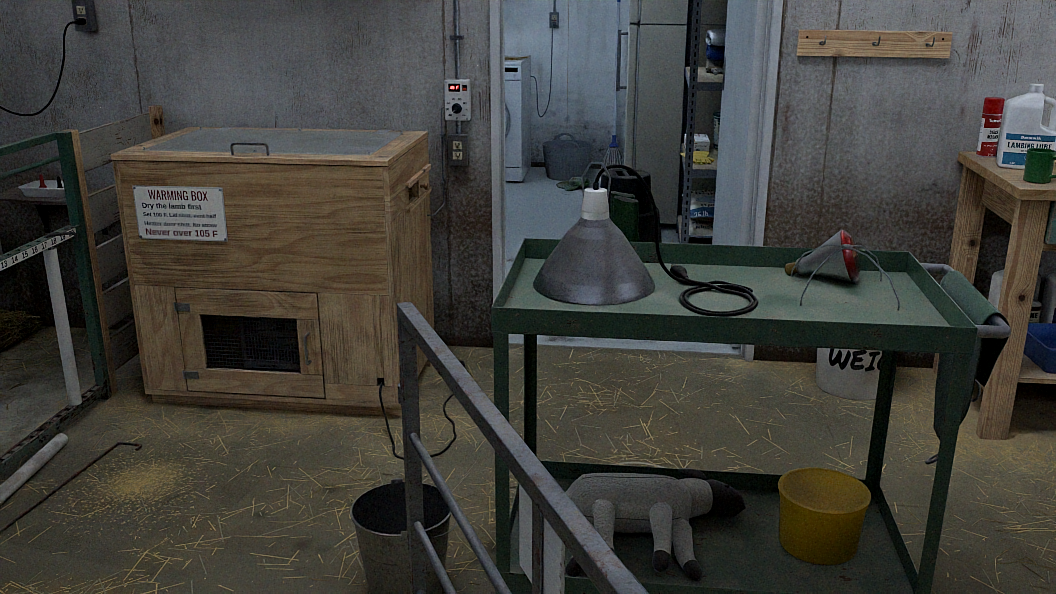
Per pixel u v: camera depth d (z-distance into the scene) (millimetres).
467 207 3718
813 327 1778
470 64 3537
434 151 3661
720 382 3581
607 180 5170
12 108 3814
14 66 3755
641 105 5444
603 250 2027
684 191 4771
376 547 2206
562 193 6554
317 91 3640
